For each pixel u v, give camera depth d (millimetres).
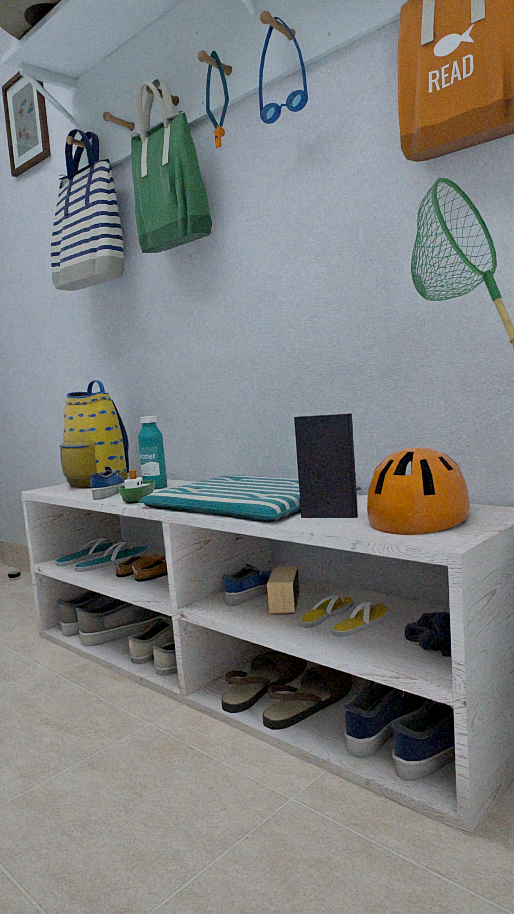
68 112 1925
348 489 1195
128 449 2056
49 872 966
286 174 1455
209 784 1155
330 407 1464
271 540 1661
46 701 1522
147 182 1646
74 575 1753
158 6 1599
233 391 1679
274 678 1463
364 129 1300
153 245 1669
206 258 1678
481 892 864
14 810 1122
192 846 1000
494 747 1027
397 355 1323
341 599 1344
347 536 1067
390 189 1279
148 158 1630
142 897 905
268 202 1504
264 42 1422
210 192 1633
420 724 1160
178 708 1440
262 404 1613
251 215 1547
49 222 2195
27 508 1882
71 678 1637
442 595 1331
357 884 898
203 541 1474
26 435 2542
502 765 1055
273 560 1666
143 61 1713
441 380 1263
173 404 1862
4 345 2565
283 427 1574
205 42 1546
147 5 1591
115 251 1805
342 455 1189
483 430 1217
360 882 901
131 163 1839
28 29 1699
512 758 1086
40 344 2359
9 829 1072
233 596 1413
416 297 1274
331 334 1433
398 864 928
